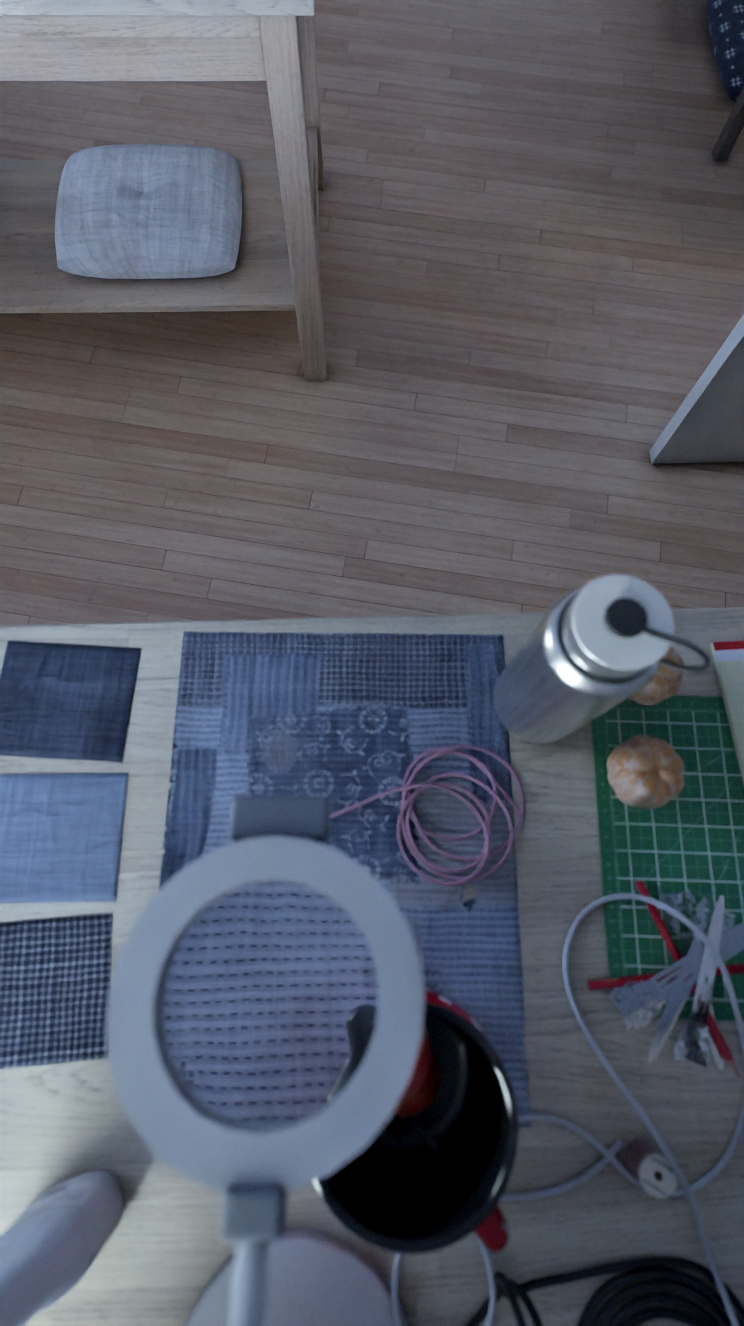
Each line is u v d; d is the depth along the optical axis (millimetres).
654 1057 581
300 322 1631
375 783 661
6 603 1632
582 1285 547
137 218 1574
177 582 1652
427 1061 500
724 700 684
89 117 2098
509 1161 464
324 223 1986
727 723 680
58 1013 600
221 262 1615
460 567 1670
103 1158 569
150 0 1005
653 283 1932
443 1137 570
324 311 1894
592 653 455
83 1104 581
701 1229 541
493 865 639
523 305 1906
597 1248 555
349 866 382
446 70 2172
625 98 2142
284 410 1798
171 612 1629
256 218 1729
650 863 640
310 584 1653
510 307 1904
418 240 1971
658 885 634
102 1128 576
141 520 1700
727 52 2130
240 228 1657
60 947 615
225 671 693
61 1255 469
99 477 1734
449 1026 597
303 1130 332
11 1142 572
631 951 617
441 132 2095
